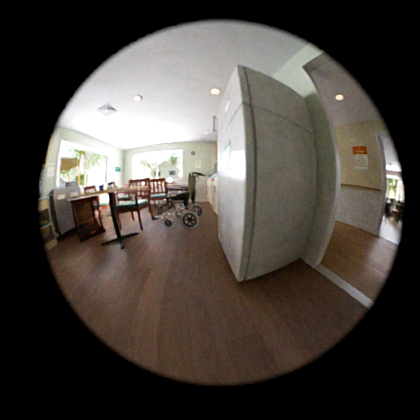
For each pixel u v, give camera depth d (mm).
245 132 444
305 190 608
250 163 478
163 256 915
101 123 899
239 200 575
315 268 607
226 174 802
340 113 651
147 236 1273
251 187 502
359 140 613
